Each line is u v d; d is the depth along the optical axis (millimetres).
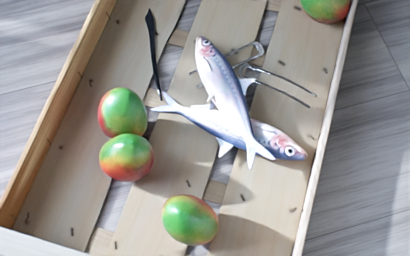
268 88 851
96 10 856
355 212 768
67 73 809
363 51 886
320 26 902
